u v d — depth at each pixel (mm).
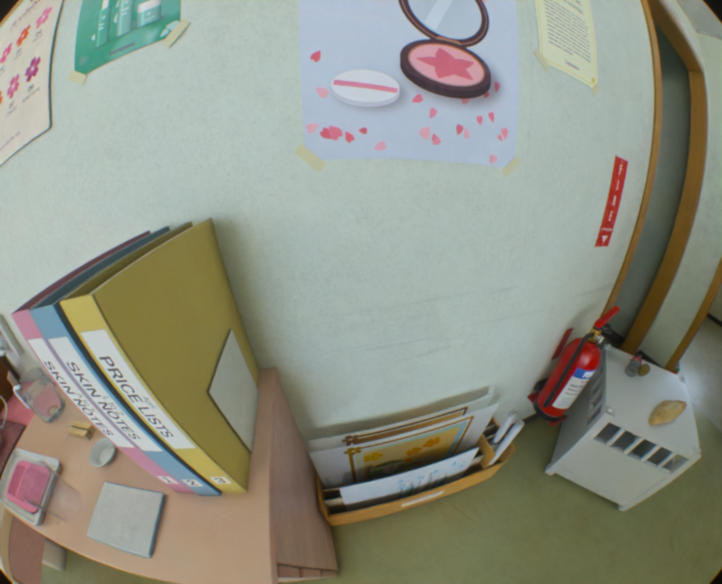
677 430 378
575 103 315
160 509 199
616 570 292
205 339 247
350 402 573
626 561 299
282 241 351
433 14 219
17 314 81
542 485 723
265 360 453
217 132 256
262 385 418
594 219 469
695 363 980
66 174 204
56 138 171
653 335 1101
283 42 216
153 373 147
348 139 299
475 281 471
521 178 379
